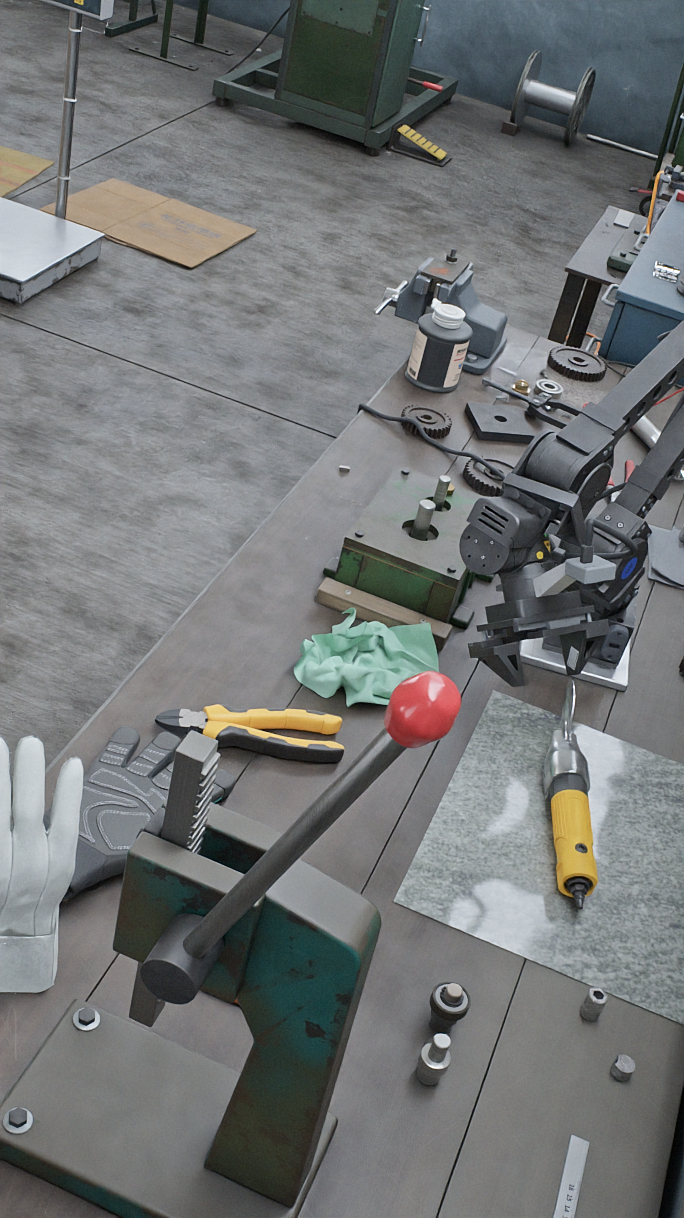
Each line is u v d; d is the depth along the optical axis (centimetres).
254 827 87.0
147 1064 107.4
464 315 215.0
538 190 587.7
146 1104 104.6
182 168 521.0
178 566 313.9
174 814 83.5
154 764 134.7
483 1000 123.0
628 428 140.4
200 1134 103.5
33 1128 101.2
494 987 124.4
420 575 163.0
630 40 643.9
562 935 131.0
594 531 156.1
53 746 259.1
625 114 661.9
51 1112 102.5
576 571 129.3
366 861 133.8
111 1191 98.7
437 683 64.8
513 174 598.5
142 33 656.1
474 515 133.2
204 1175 100.9
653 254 257.7
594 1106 116.2
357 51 555.7
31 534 312.2
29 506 321.0
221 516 334.2
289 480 354.2
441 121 640.6
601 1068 119.5
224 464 354.0
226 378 392.2
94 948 119.0
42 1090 103.8
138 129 546.1
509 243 528.2
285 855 73.9
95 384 373.9
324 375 406.3
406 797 142.3
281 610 164.1
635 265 250.8
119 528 321.3
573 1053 120.2
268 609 163.7
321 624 163.4
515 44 663.1
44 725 263.1
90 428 354.8
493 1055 118.4
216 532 328.2
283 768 142.1
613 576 129.5
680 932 134.5
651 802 149.3
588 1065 119.5
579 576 129.0
